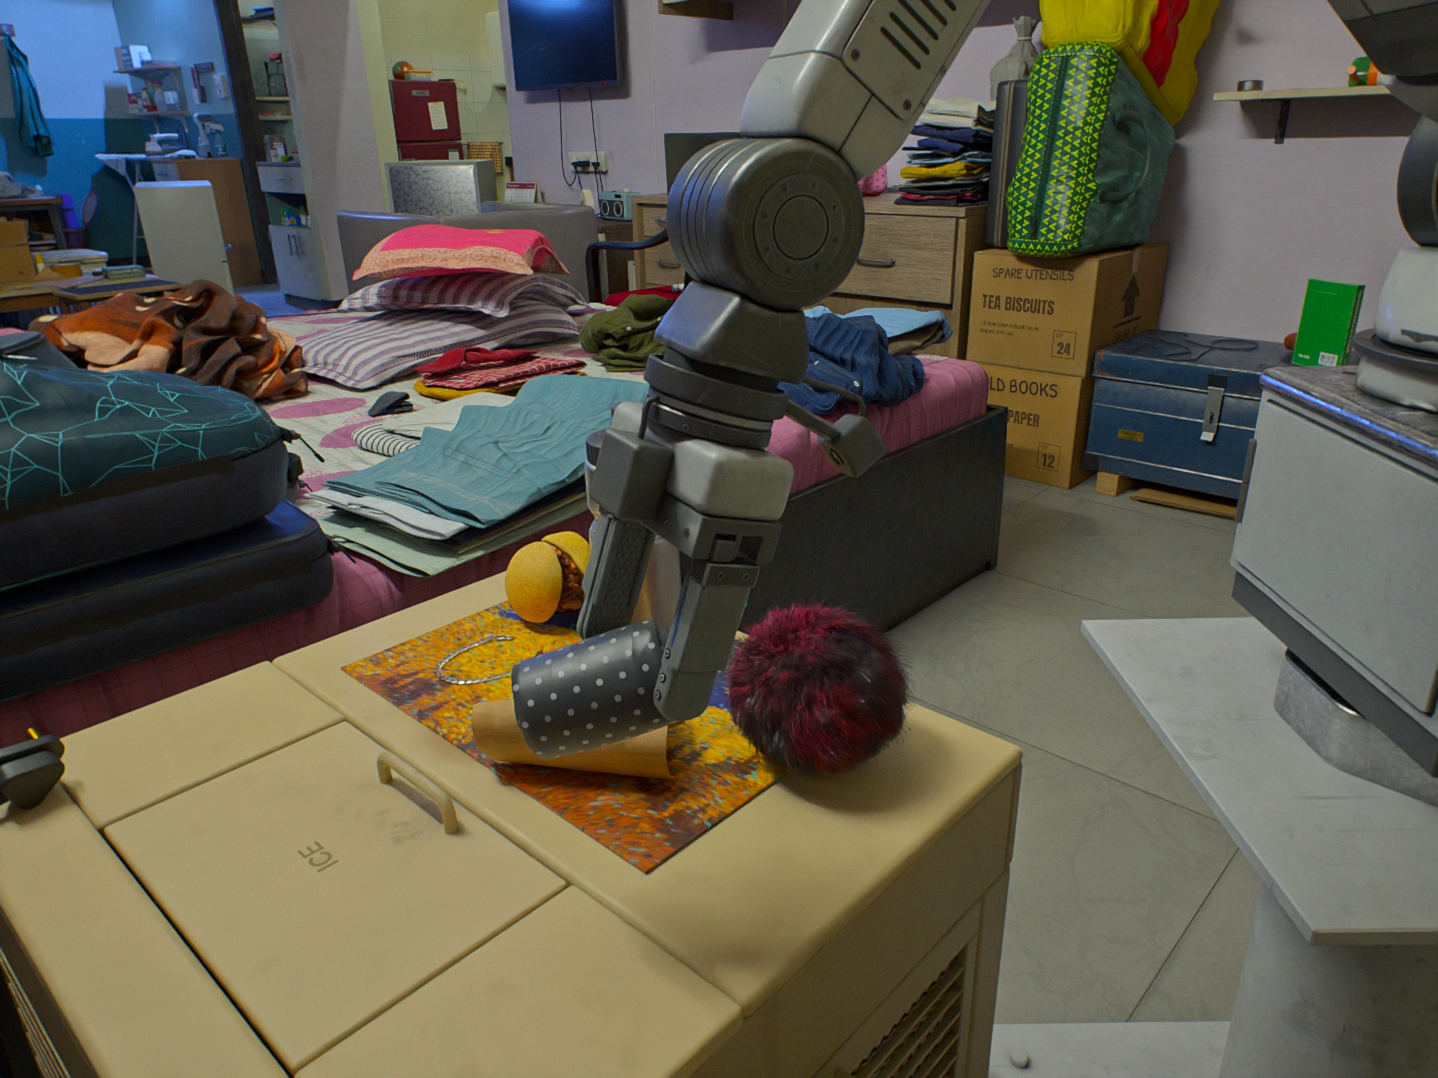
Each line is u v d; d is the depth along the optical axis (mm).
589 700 483
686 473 446
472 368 2008
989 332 2869
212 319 1893
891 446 1906
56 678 910
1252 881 1359
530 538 1307
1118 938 1267
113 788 673
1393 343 639
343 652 845
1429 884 570
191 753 709
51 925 556
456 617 902
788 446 1675
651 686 484
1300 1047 764
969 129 2773
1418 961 691
